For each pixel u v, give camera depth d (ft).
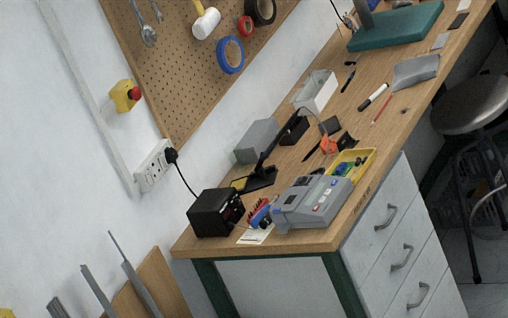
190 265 13.627
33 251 11.991
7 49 11.913
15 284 11.802
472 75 18.440
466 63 18.332
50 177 12.211
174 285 13.277
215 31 14.113
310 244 12.106
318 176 12.643
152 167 13.108
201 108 13.853
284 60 15.104
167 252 13.370
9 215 11.801
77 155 12.494
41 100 12.189
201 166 13.864
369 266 12.596
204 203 13.039
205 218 12.951
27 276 11.916
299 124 13.938
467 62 18.356
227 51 14.247
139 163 13.141
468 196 17.042
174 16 13.620
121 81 12.926
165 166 13.255
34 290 11.969
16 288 11.808
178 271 13.479
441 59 13.859
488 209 16.205
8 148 11.844
